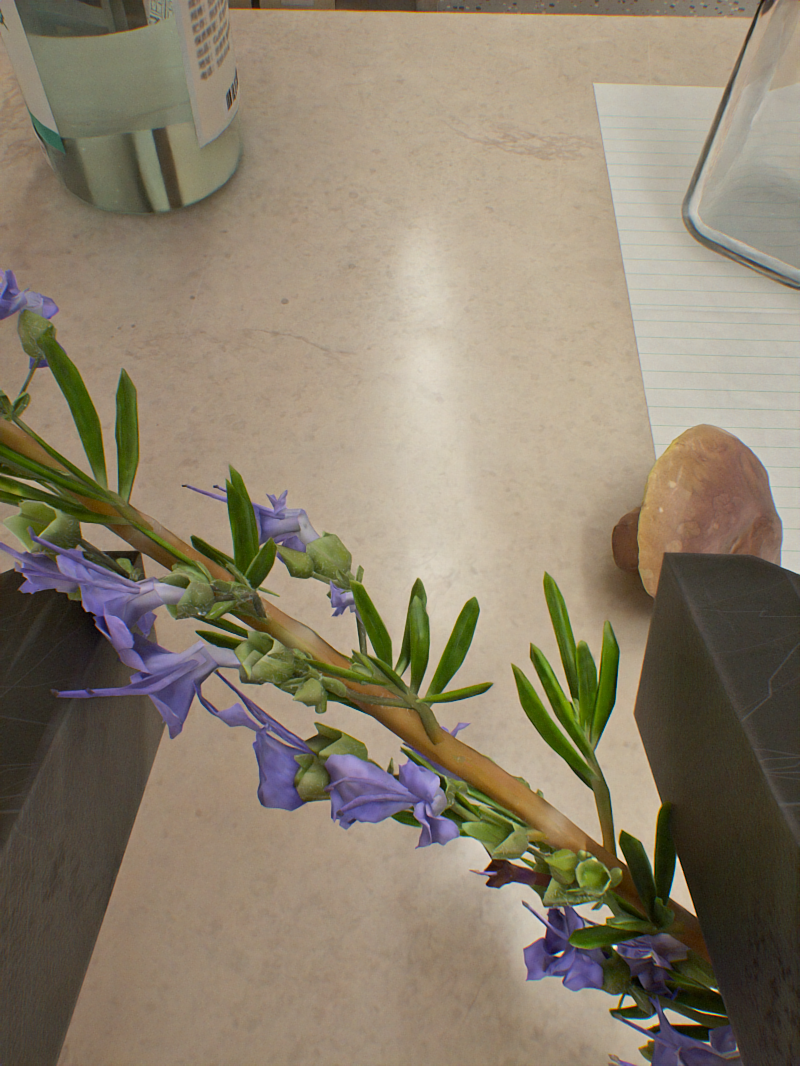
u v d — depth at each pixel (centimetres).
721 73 37.0
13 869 6.9
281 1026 19.0
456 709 22.7
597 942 9.4
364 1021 19.1
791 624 9.0
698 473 21.2
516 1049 18.9
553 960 10.1
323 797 9.6
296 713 22.5
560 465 26.7
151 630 10.6
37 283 29.8
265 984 19.4
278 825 21.1
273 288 30.0
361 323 29.3
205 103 29.1
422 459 26.6
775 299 30.4
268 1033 18.9
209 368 28.2
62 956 7.9
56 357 9.0
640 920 9.9
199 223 31.5
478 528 25.5
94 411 9.3
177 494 25.7
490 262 30.9
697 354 29.0
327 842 21.0
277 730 10.5
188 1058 18.7
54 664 8.5
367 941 19.9
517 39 37.8
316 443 26.8
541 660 11.0
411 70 36.5
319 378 28.1
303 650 10.3
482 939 20.0
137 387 27.7
